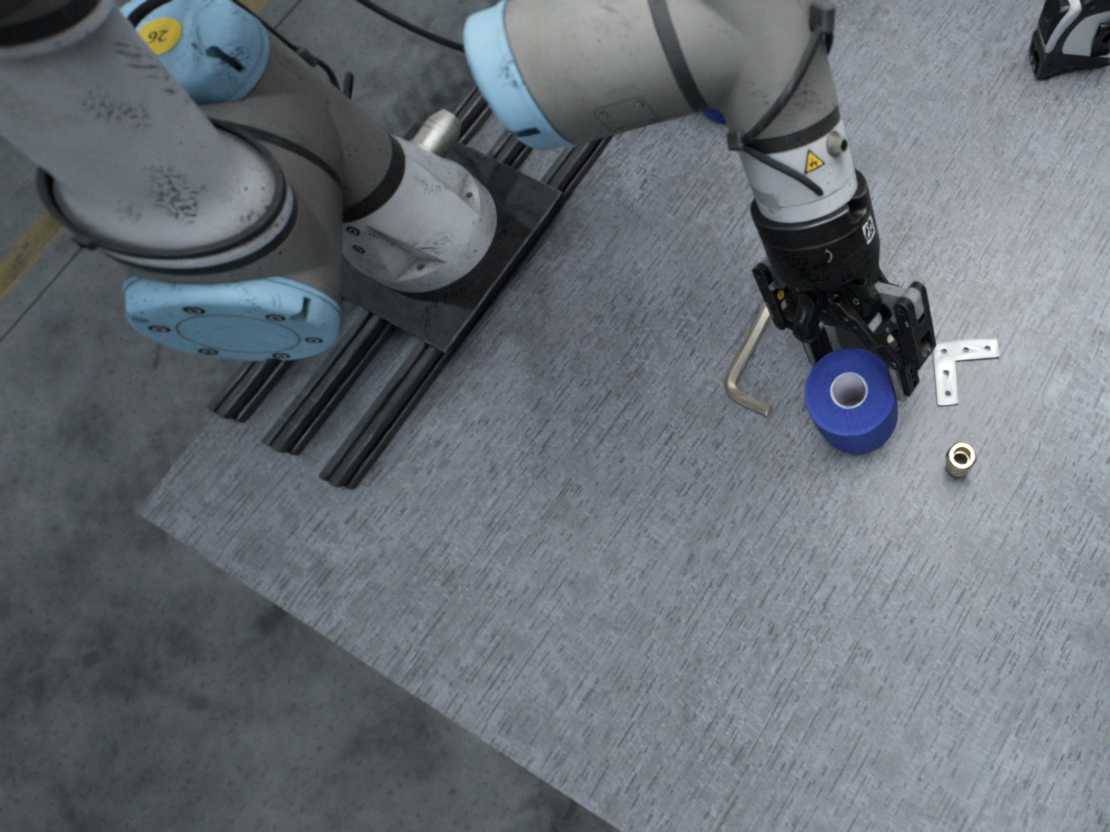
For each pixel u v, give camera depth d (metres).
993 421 0.526
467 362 0.549
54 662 1.304
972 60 0.623
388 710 1.267
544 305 0.562
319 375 0.527
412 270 0.519
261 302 0.345
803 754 0.462
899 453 0.520
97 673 1.296
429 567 0.503
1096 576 0.491
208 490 0.523
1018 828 0.447
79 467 1.414
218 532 0.514
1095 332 0.545
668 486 0.516
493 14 0.269
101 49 0.238
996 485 0.511
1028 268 0.562
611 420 0.532
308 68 0.408
